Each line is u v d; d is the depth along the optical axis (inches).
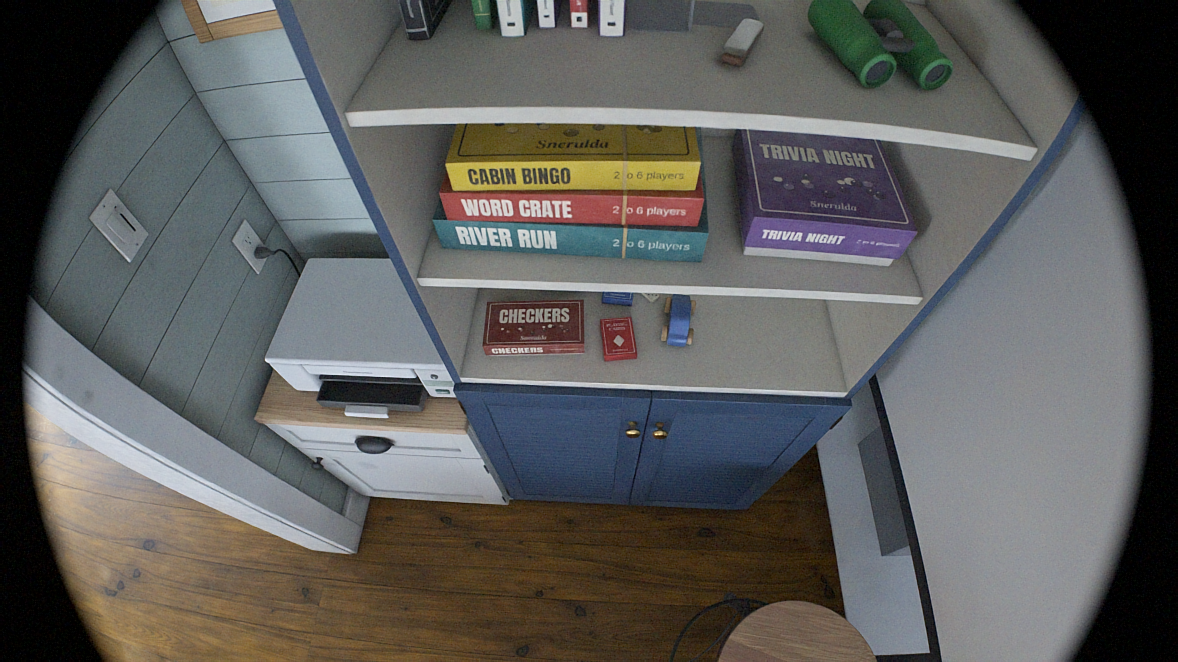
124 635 57.03
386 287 42.98
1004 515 28.05
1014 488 27.38
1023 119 18.91
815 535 64.51
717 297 41.50
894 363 41.73
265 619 59.52
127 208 29.35
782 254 28.76
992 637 27.67
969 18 21.55
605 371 37.98
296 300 42.47
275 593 61.25
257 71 32.98
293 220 46.41
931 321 36.53
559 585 62.02
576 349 37.90
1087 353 22.25
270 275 46.18
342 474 57.19
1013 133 18.66
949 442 34.03
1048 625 23.06
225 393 40.68
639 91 19.54
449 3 24.45
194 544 64.28
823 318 40.26
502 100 19.35
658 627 59.31
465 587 61.97
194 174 35.34
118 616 58.32
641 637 58.76
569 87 19.76
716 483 55.31
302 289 43.11
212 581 61.76
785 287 27.79
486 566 63.29
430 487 60.51
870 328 33.62
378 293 42.65
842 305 38.04
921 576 36.53
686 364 38.19
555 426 43.65
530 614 60.29
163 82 30.56
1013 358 27.96
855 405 64.29
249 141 38.39
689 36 22.09
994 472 29.25
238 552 63.89
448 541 64.95
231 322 41.11
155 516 66.18
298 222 46.64
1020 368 27.35
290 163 40.47
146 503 67.16
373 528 65.84
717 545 64.21
